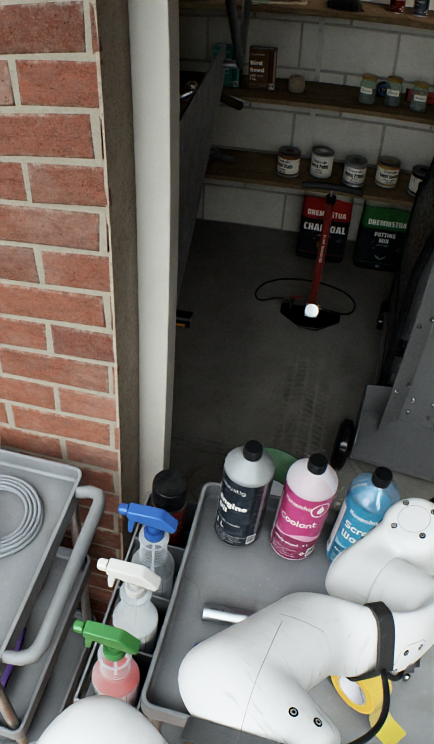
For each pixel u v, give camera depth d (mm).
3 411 1322
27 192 928
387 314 2528
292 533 1021
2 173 918
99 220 917
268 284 2976
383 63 2498
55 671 1617
